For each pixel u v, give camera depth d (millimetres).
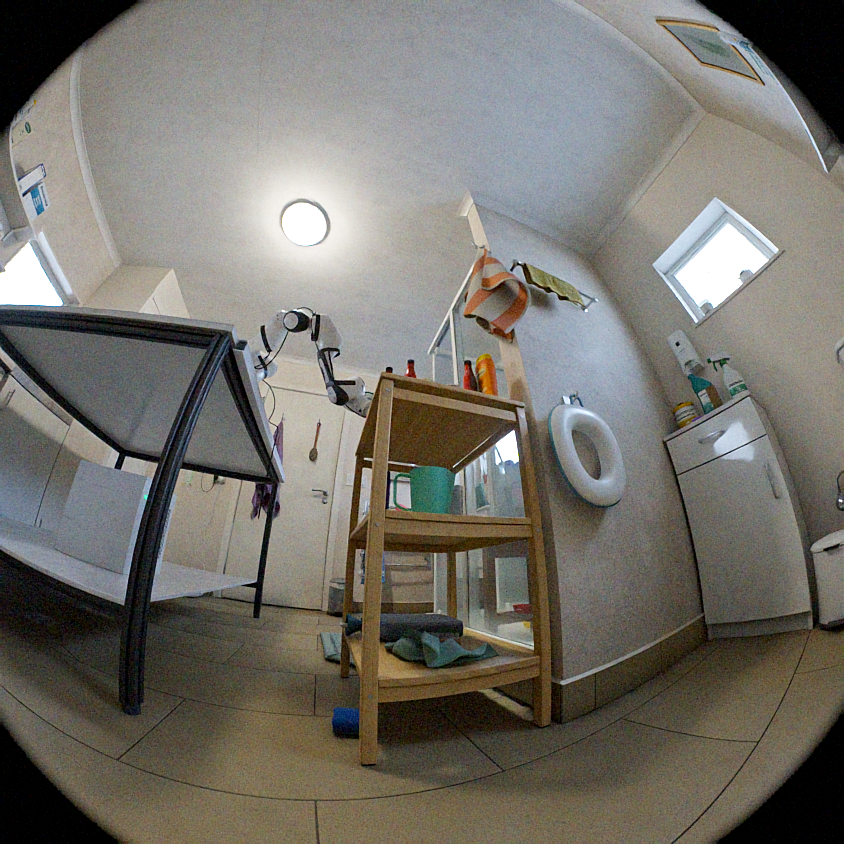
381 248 1879
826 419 461
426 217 1668
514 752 335
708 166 795
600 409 900
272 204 1516
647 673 497
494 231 1352
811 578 363
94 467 637
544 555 591
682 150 914
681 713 297
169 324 612
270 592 1941
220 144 1093
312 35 653
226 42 564
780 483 504
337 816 182
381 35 695
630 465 827
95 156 817
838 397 413
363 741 328
